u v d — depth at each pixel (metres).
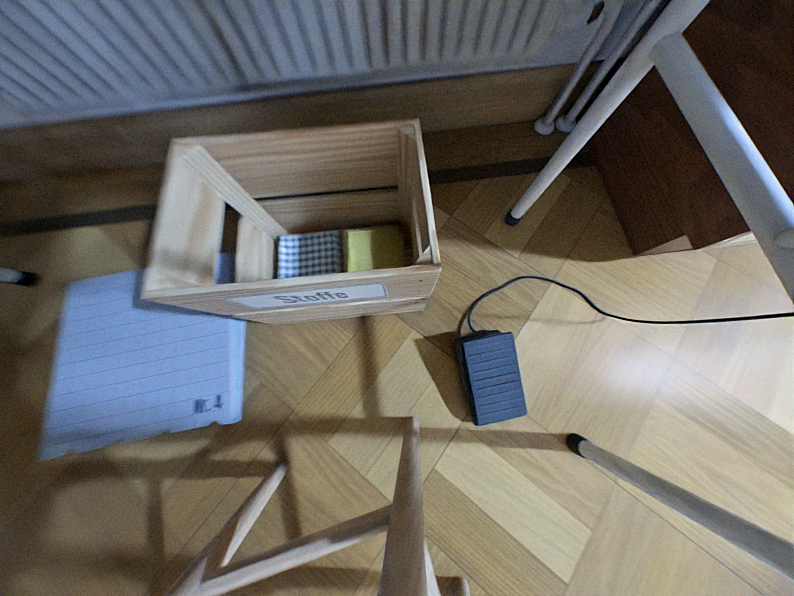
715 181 0.297
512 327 0.383
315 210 0.362
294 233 0.421
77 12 0.218
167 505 0.325
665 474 0.328
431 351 0.375
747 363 0.365
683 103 0.167
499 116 0.478
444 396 0.357
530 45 0.289
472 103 0.444
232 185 0.289
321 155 0.265
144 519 0.321
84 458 0.341
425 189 0.218
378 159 0.278
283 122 0.431
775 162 0.250
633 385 0.358
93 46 0.239
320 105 0.411
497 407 0.321
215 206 0.276
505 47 0.287
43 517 0.323
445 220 0.436
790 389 0.354
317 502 0.324
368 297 0.264
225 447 0.343
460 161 0.470
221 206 0.286
